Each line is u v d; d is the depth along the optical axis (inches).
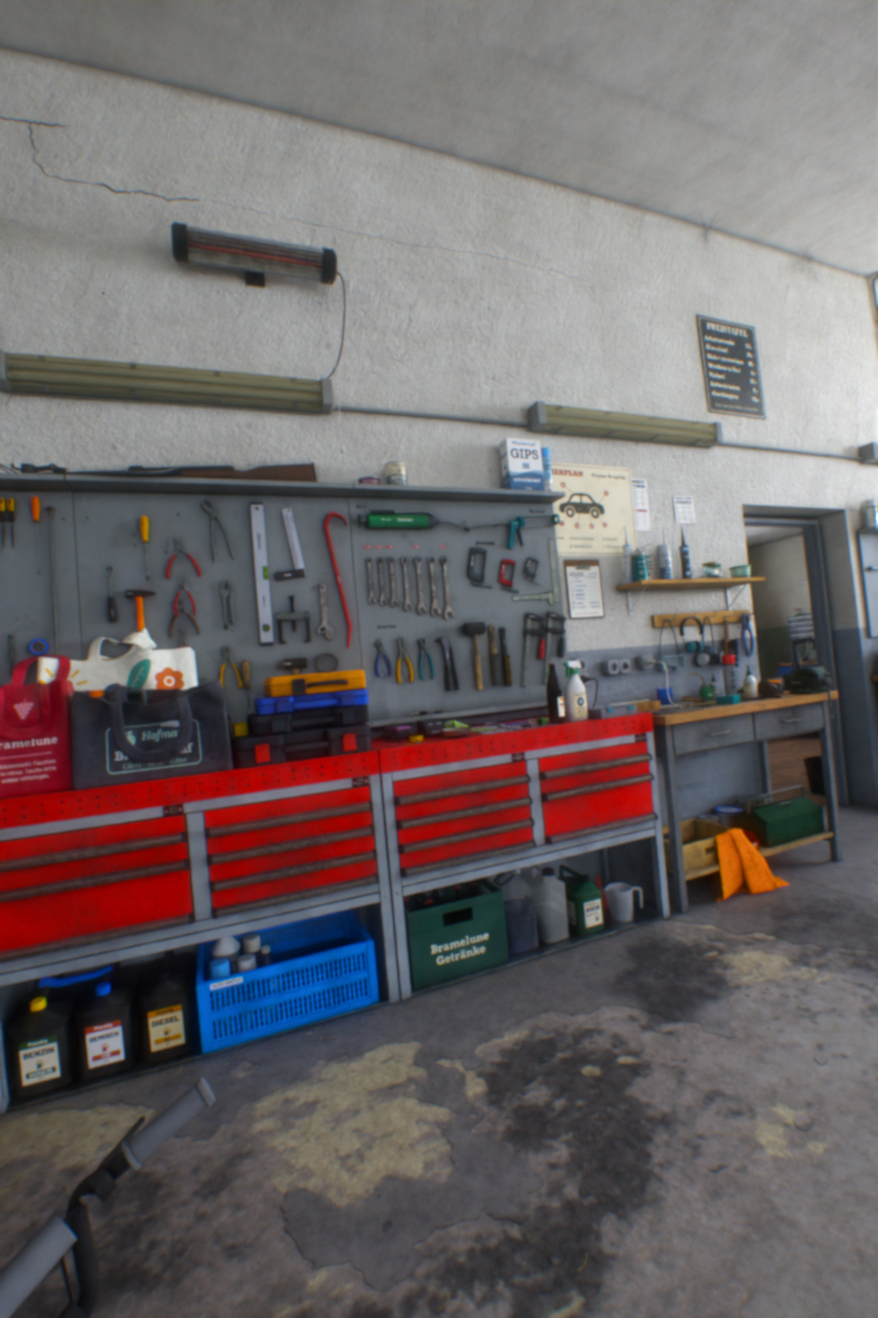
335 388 102.07
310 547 97.39
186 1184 52.78
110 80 91.04
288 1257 44.98
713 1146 52.01
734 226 139.61
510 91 101.39
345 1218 48.11
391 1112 60.28
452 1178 51.32
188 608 89.74
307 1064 69.19
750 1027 68.43
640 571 116.86
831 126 112.59
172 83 94.19
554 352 120.09
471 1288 41.46
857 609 151.12
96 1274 24.58
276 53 91.20
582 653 117.81
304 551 96.98
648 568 120.16
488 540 109.99
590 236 125.66
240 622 92.48
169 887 71.62
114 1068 69.09
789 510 148.34
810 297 152.83
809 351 150.84
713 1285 39.89
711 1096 58.18
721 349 138.30
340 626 98.45
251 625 93.08
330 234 103.48
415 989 83.42
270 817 76.58
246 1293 42.26
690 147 115.90
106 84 90.78
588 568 119.11
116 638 85.76
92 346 87.94
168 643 88.37
